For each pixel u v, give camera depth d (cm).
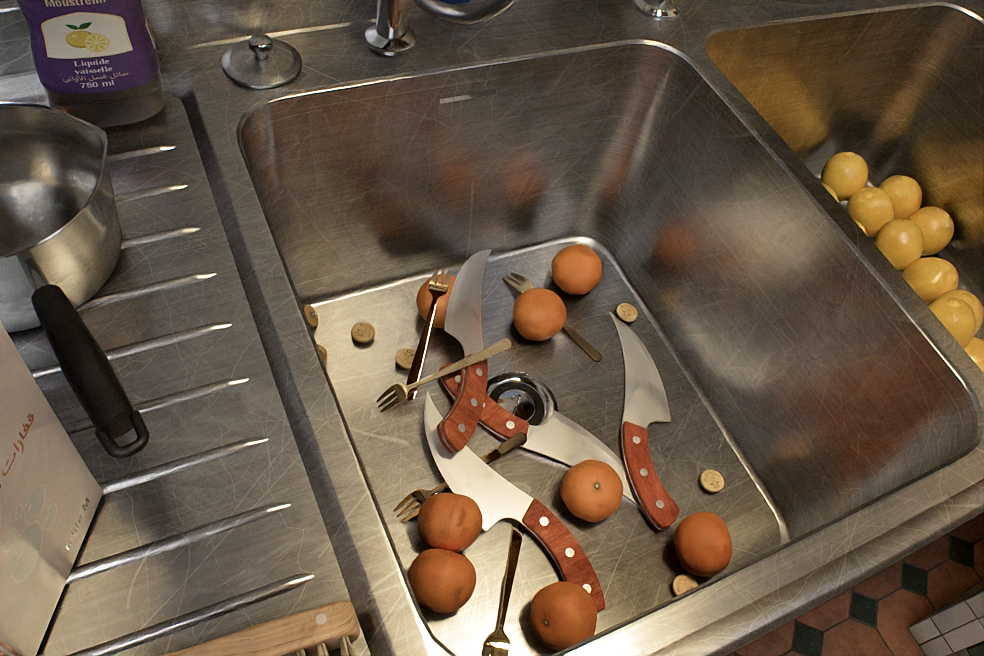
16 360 31.8
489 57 72.3
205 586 41.9
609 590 73.2
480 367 81.7
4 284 44.9
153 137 61.0
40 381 47.4
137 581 41.5
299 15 69.5
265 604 41.9
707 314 84.2
